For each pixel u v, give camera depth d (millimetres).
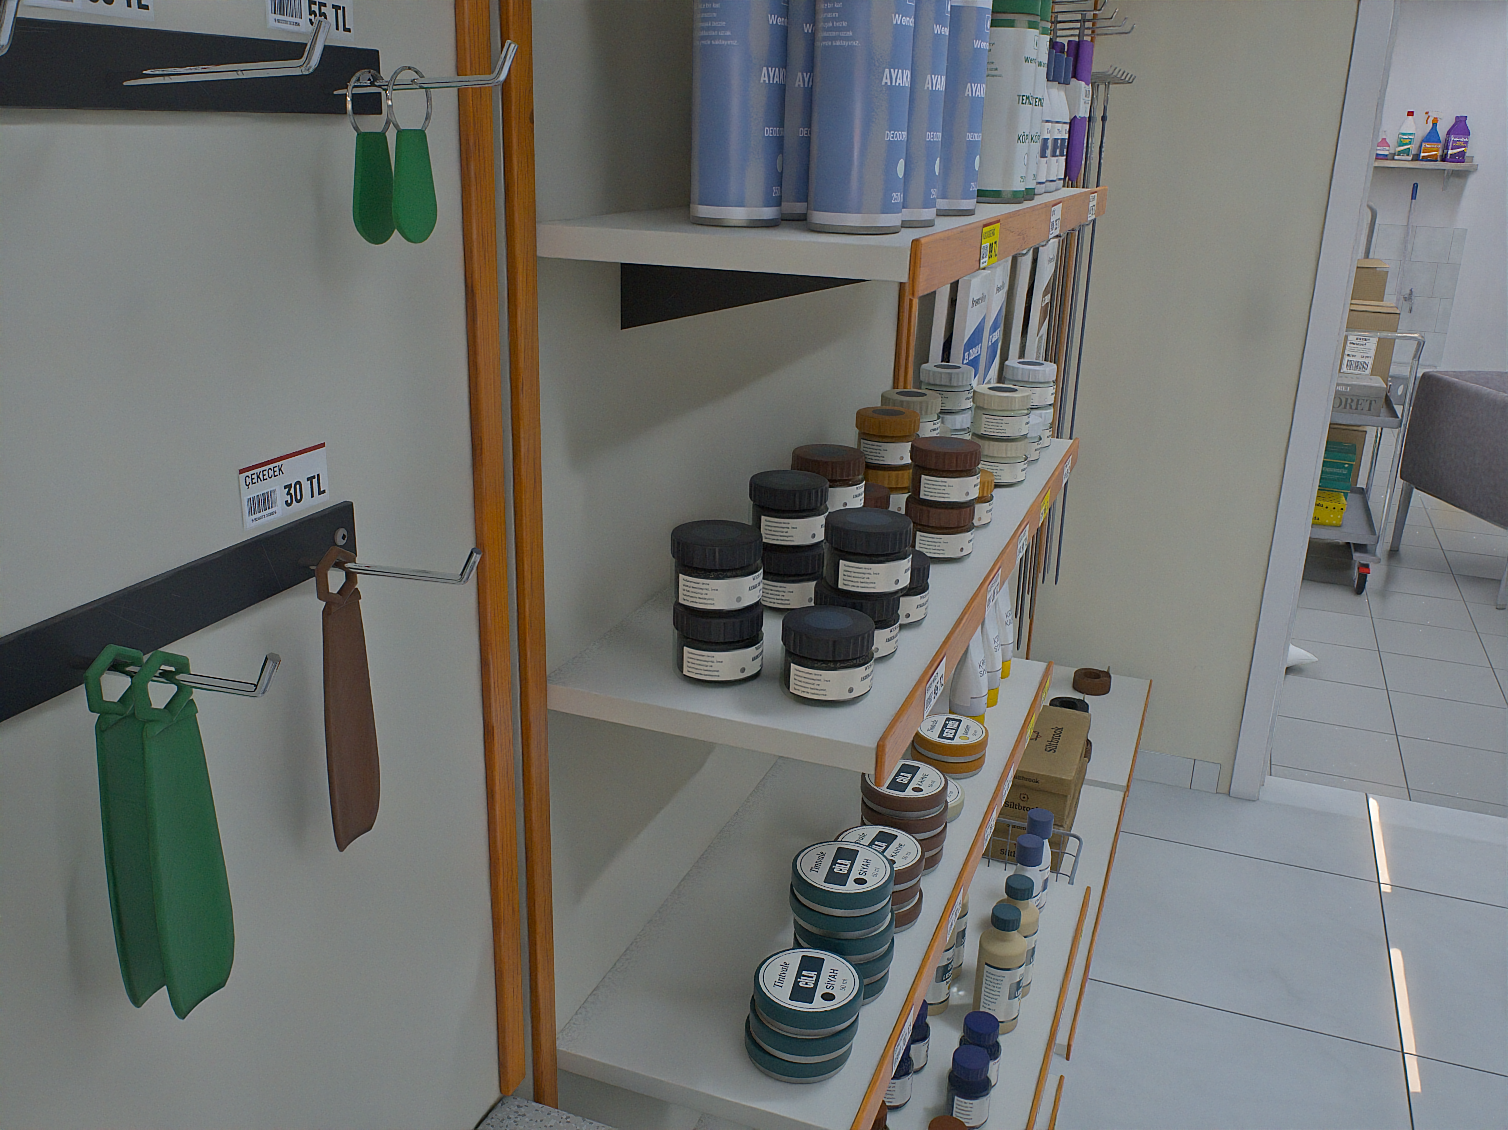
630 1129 1083
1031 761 2229
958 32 843
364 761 612
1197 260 2856
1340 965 2539
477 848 772
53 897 477
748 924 1052
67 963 488
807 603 933
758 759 1268
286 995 618
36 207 429
